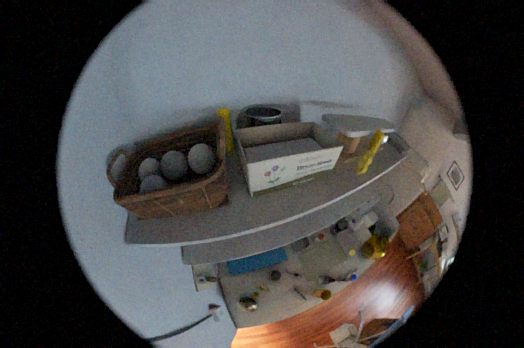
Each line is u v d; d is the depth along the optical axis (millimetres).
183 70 203
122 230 142
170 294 180
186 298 233
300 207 231
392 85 380
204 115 310
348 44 226
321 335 472
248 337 552
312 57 264
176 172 232
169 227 186
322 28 186
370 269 1092
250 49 220
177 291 219
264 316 423
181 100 255
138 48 89
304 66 284
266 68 269
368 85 368
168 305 136
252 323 378
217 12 114
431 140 388
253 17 150
